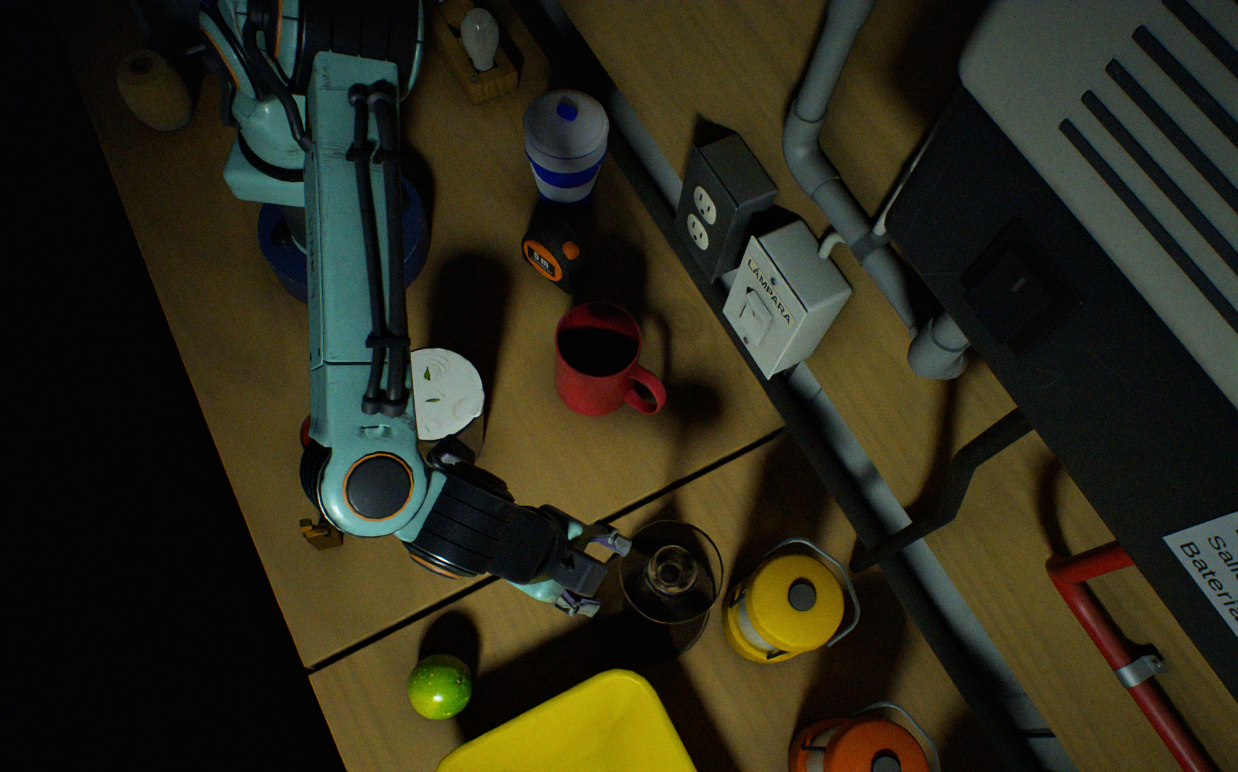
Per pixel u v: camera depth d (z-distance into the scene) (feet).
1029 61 0.825
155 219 2.906
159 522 5.320
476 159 3.119
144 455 5.479
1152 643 1.634
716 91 2.225
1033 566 1.880
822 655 2.526
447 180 3.072
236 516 5.380
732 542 2.638
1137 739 1.807
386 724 2.346
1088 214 0.842
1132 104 0.746
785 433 2.799
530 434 2.719
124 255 6.034
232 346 2.747
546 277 2.938
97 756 4.771
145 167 2.985
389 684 2.388
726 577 2.594
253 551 5.304
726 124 2.255
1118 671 1.651
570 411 2.762
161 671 4.980
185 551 5.265
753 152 2.194
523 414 2.743
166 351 5.775
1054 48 0.793
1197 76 0.683
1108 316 0.908
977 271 1.055
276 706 4.965
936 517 1.908
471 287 2.908
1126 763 1.880
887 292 1.797
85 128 6.430
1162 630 1.593
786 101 1.957
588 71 3.566
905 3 1.488
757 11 1.901
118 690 4.917
